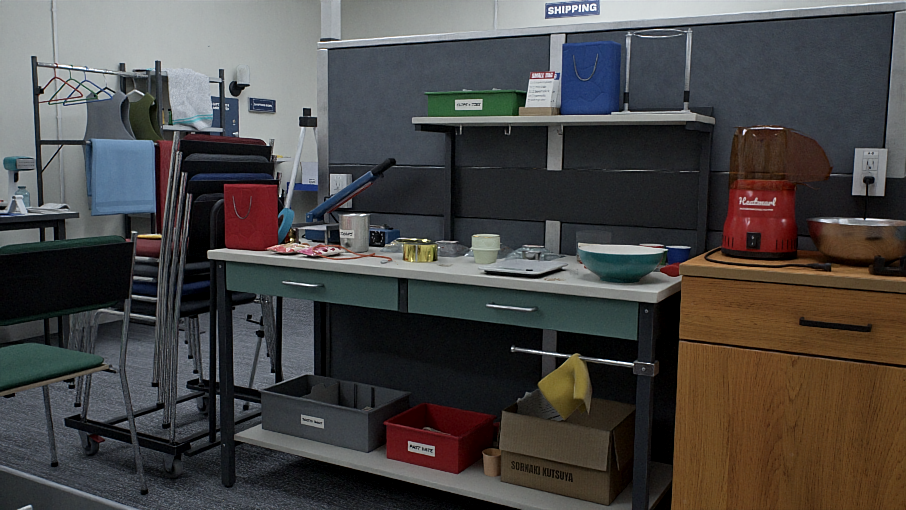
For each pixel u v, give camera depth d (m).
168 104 5.383
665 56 2.297
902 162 2.035
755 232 1.931
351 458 2.395
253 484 2.619
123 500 2.486
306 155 6.641
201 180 2.622
